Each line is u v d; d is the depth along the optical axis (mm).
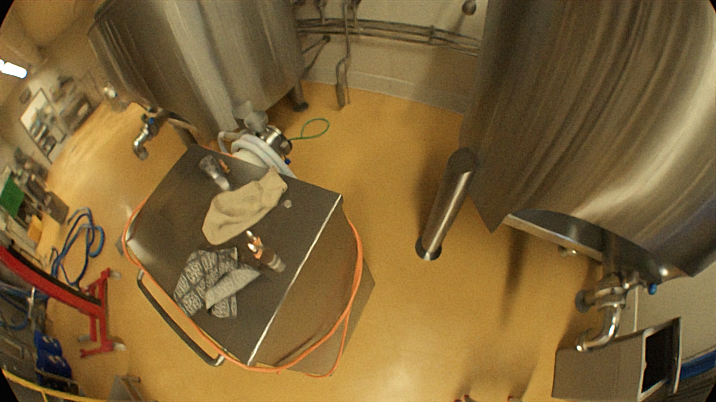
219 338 345
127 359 890
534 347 922
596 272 1071
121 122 2808
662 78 108
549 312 1012
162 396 798
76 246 1415
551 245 1236
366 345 1052
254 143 703
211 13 641
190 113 892
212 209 462
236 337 348
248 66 923
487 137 597
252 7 761
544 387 774
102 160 2240
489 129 578
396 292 1196
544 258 1197
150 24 509
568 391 619
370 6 1540
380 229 1407
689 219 124
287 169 773
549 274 1137
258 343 344
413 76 1925
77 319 955
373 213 1470
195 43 684
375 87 2180
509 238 1301
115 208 1667
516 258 1225
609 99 217
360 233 1401
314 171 1689
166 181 576
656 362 282
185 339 387
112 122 2953
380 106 2069
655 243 207
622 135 218
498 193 596
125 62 571
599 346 335
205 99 883
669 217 167
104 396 628
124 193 1770
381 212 1470
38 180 1109
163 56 639
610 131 238
